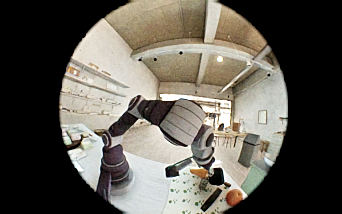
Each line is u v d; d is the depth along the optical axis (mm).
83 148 192
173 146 1969
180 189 193
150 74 3951
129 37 1487
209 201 86
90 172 104
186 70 3481
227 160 1161
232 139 2877
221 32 1036
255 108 1932
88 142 248
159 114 79
